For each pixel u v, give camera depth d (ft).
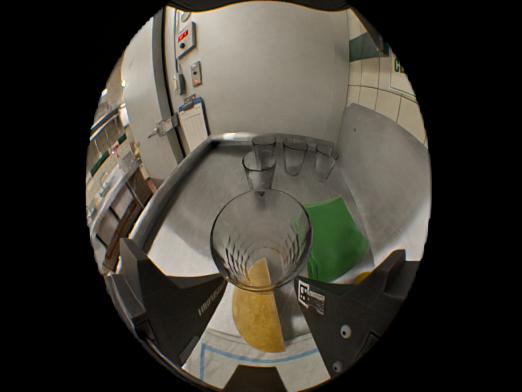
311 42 0.643
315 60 0.801
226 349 0.199
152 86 0.875
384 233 0.340
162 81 1.012
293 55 0.852
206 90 1.327
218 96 1.391
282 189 0.951
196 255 0.566
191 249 0.590
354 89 0.709
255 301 0.346
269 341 0.208
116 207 1.311
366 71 0.366
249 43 0.830
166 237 0.621
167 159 2.047
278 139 1.420
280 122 1.514
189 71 1.075
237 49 0.898
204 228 0.712
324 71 0.853
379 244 0.362
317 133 1.454
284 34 0.671
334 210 0.707
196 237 0.657
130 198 2.184
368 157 0.606
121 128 1.570
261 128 1.638
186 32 0.504
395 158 0.261
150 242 0.551
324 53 0.680
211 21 0.516
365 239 0.403
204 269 0.511
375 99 0.405
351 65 0.571
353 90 0.737
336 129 1.302
